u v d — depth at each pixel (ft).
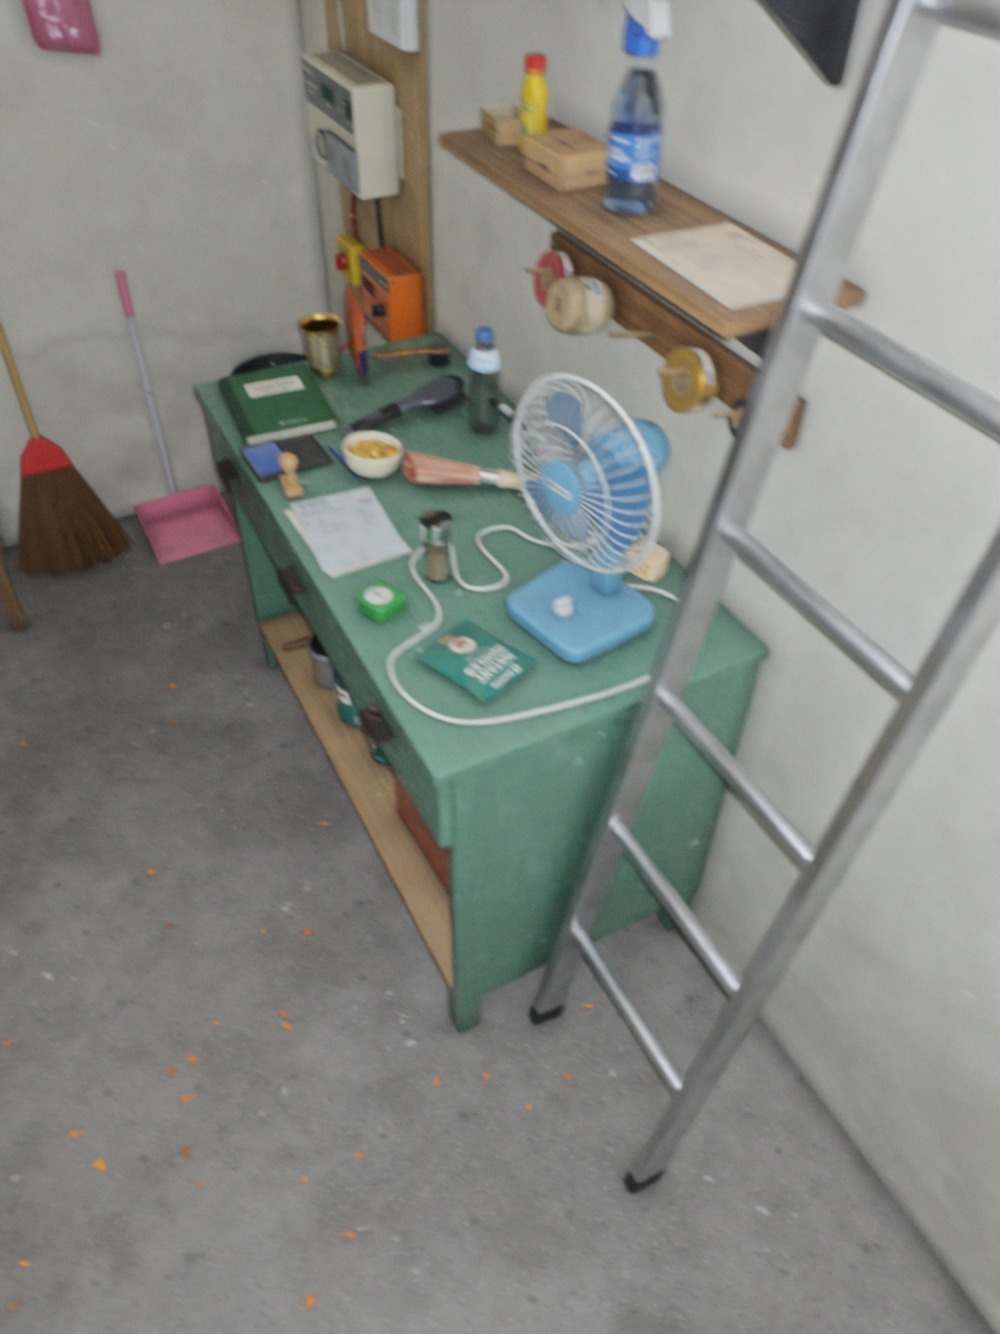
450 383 6.645
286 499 5.918
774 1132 5.889
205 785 7.693
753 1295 5.281
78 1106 5.926
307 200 9.069
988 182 3.223
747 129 4.092
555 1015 6.338
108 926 6.796
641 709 4.671
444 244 7.003
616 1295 5.270
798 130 3.855
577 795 5.121
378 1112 5.932
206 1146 5.776
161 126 8.150
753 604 5.077
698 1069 4.798
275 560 6.377
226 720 8.186
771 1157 5.787
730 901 6.275
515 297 6.316
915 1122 5.229
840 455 4.199
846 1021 5.517
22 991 6.445
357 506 5.853
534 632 5.015
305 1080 6.062
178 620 9.062
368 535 5.651
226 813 7.503
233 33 7.977
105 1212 5.515
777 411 3.734
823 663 4.727
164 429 9.808
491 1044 6.246
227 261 9.077
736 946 6.390
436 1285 5.289
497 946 5.757
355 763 7.271
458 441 6.418
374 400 6.776
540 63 4.557
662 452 4.597
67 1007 6.372
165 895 6.980
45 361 8.880
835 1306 5.252
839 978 5.445
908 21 2.928
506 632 5.104
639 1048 6.244
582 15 4.822
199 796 7.615
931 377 3.090
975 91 3.166
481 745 4.547
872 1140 5.661
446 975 6.072
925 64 3.054
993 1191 4.827
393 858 6.680
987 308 3.368
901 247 3.600
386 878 7.114
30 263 8.331
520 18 5.299
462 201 6.554
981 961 4.397
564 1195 5.620
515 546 5.627
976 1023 4.555
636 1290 5.288
